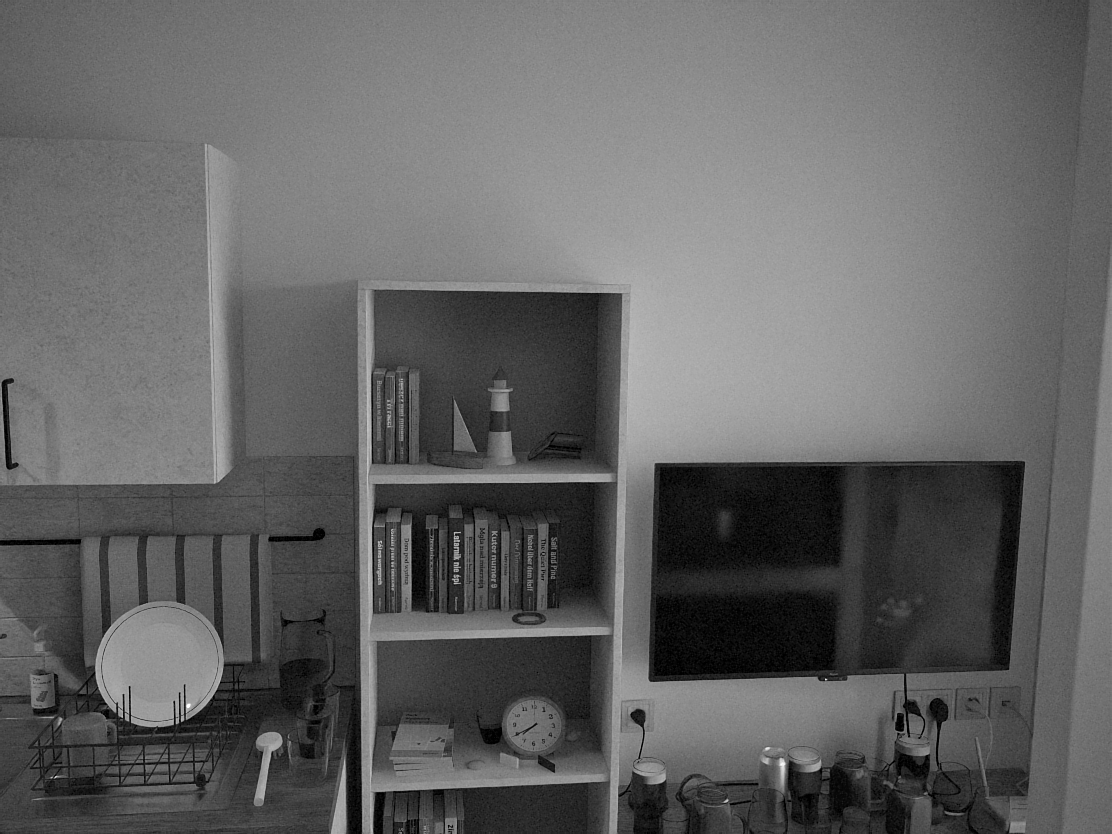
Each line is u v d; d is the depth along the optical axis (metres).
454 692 2.408
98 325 1.895
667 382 2.380
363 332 1.986
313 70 2.194
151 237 1.886
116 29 2.136
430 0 2.204
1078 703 1.068
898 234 2.401
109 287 1.888
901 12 2.333
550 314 2.318
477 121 2.250
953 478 2.374
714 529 2.319
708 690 2.494
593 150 2.289
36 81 2.130
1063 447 1.083
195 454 1.947
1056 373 2.497
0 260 1.859
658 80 2.286
